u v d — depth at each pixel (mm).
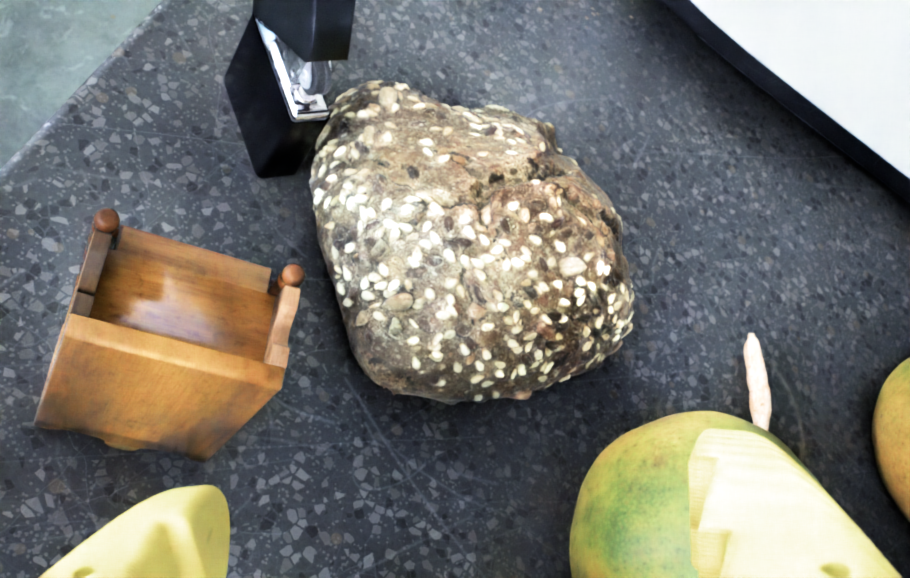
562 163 332
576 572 283
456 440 306
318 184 304
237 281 220
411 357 285
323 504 279
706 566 71
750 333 375
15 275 266
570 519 313
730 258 392
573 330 305
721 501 72
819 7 395
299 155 304
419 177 296
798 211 422
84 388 219
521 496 308
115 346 196
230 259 221
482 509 301
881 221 445
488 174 301
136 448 258
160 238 215
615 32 415
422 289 285
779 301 395
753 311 386
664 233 381
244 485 271
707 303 377
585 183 331
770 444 81
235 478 271
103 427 244
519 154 309
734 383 367
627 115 398
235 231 301
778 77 425
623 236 371
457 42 373
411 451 298
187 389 213
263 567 265
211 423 233
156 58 312
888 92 410
